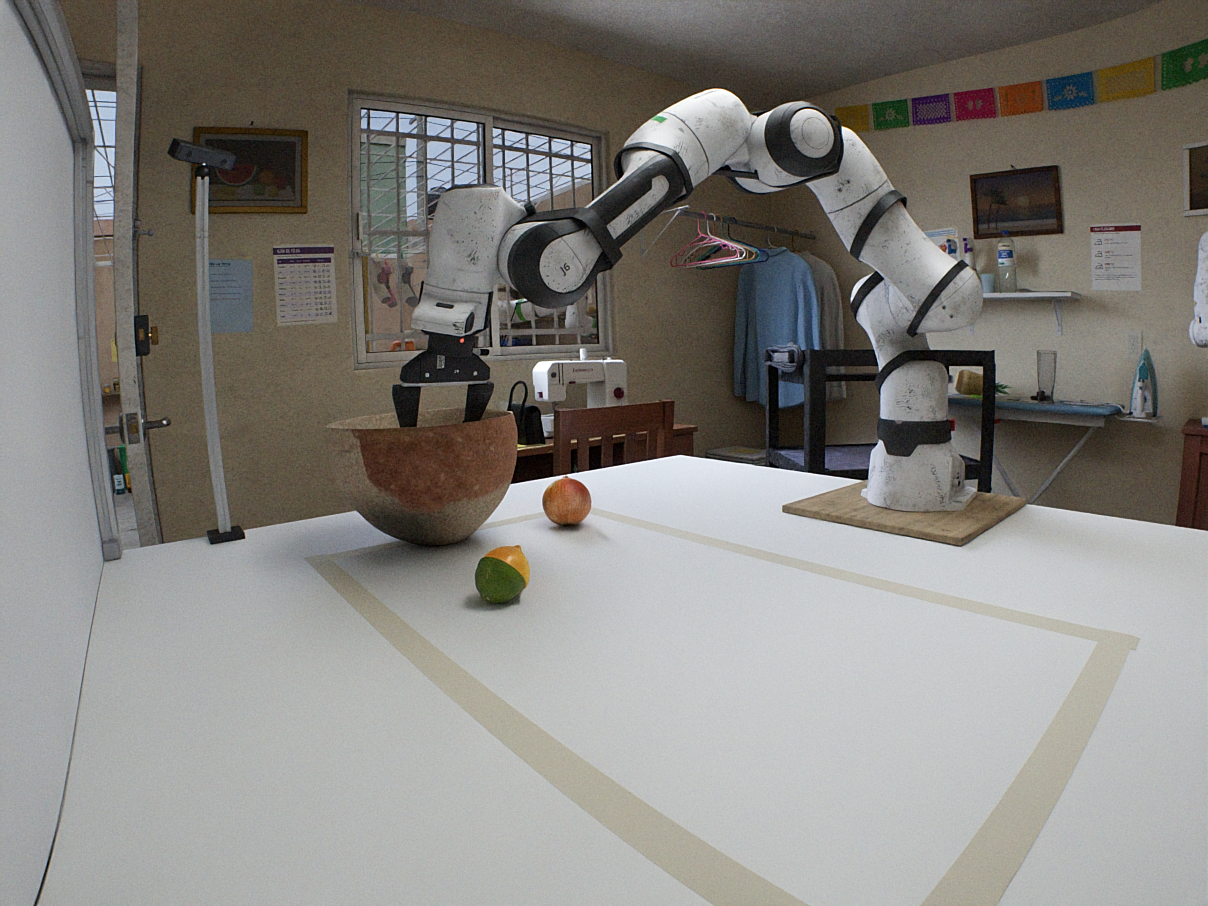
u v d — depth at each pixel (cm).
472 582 78.1
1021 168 240.0
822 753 40.8
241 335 196.9
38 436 47.7
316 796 36.9
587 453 180.1
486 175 248.7
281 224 200.0
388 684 52.6
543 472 273.6
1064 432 245.0
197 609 68.2
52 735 34.5
